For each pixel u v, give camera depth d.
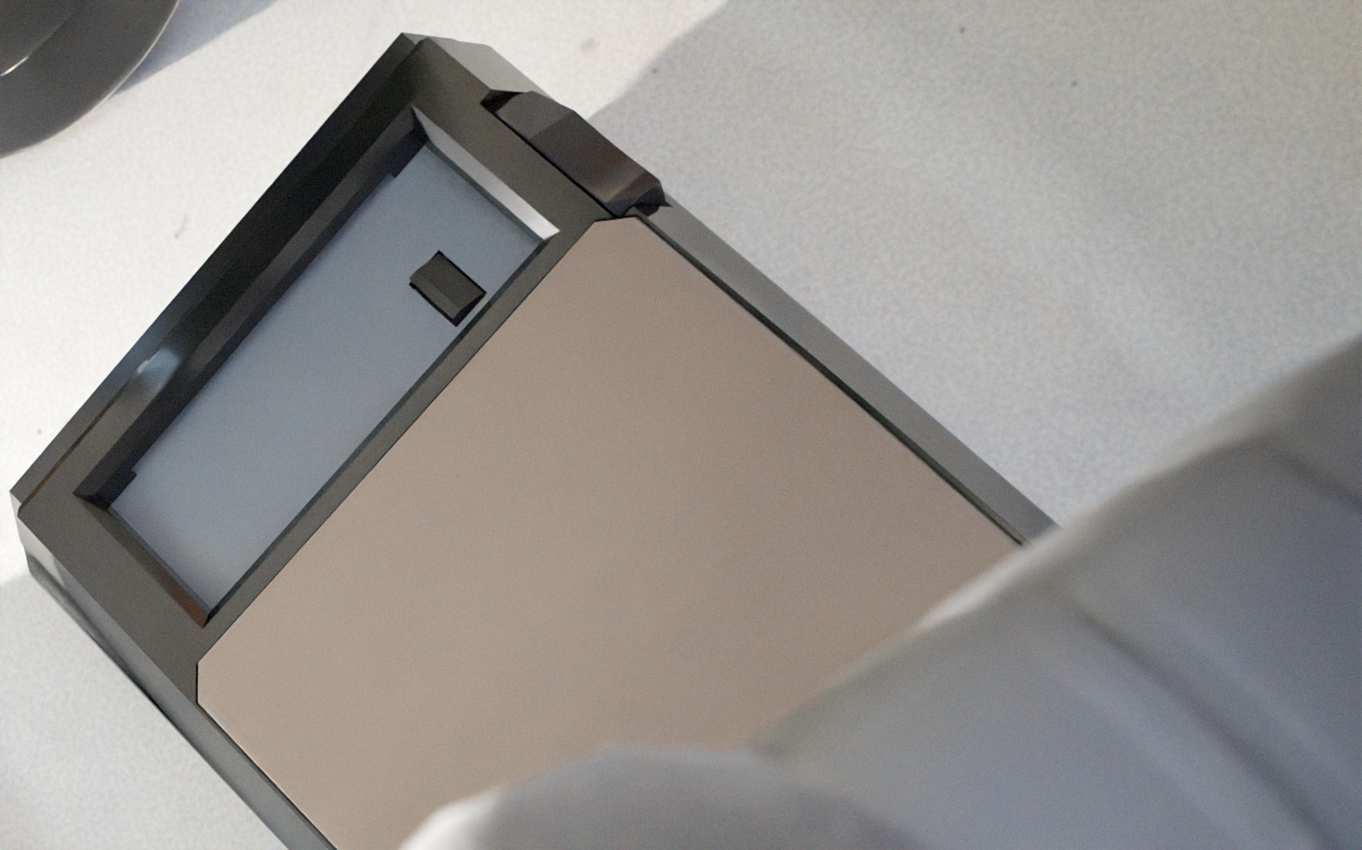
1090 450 0.156
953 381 0.160
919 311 0.161
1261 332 0.152
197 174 0.186
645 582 0.137
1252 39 0.154
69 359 0.190
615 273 0.140
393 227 0.152
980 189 0.160
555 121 0.144
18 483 0.159
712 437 0.136
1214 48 0.155
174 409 0.155
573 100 0.173
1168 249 0.155
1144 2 0.157
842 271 0.164
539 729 0.139
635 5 0.172
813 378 0.134
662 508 0.137
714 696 0.136
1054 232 0.158
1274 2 0.153
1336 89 0.151
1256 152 0.153
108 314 0.188
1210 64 0.155
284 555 0.148
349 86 0.181
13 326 0.192
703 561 0.136
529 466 0.141
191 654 0.150
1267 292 0.152
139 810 0.183
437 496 0.143
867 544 0.133
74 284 0.190
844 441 0.133
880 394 0.137
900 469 0.132
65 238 0.191
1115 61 0.157
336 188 0.149
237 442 0.155
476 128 0.145
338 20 0.182
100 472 0.155
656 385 0.138
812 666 0.134
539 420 0.141
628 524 0.138
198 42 0.187
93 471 0.155
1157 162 0.156
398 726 0.143
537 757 0.139
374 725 0.144
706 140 0.169
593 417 0.140
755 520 0.135
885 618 0.132
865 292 0.163
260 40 0.185
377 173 0.150
